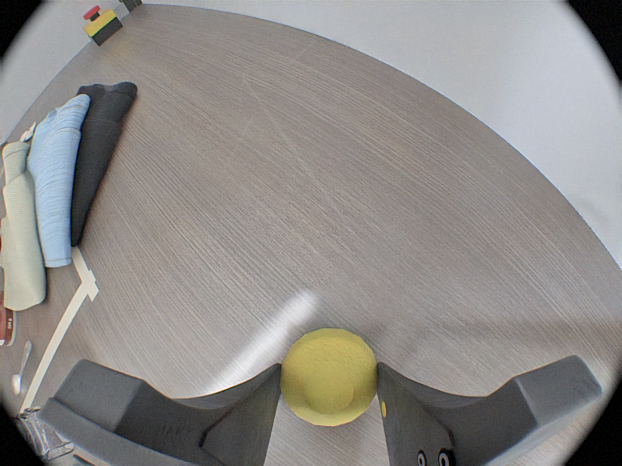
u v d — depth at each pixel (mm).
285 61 220
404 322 145
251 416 80
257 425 86
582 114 94
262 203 177
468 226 156
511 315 135
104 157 201
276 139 192
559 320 125
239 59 230
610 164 93
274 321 154
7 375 156
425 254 155
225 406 64
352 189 173
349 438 127
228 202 180
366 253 160
